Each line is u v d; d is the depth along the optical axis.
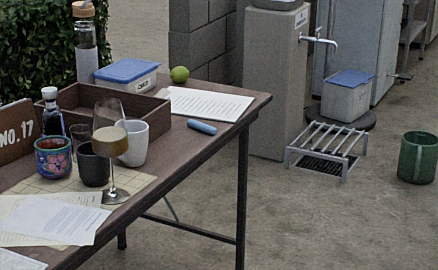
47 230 1.465
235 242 2.380
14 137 1.769
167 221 2.494
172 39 3.310
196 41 3.341
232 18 3.657
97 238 1.468
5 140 1.747
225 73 3.713
